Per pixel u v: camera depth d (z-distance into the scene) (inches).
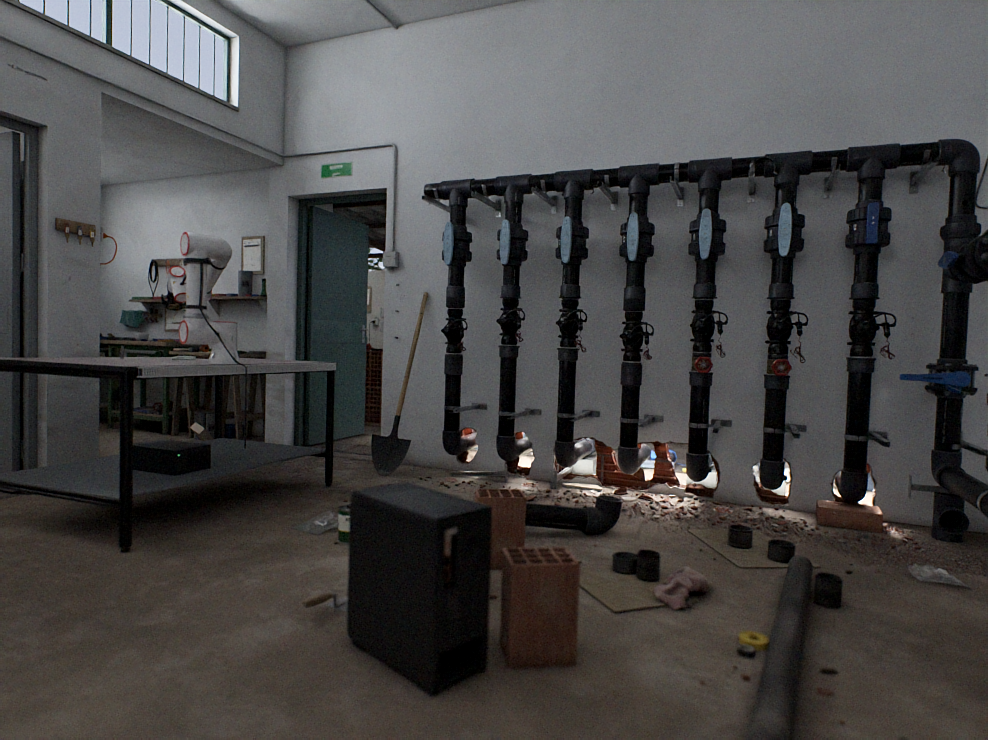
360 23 182.52
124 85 149.69
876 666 72.59
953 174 124.38
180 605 83.03
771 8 144.41
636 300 147.93
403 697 63.10
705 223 138.39
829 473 142.08
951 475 117.54
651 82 155.33
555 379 166.93
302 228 204.80
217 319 237.07
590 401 163.34
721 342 150.42
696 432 143.59
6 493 137.47
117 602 83.33
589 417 163.55
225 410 215.94
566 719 60.25
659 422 156.58
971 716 62.97
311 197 201.72
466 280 176.47
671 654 73.89
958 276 115.48
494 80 171.68
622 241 150.25
